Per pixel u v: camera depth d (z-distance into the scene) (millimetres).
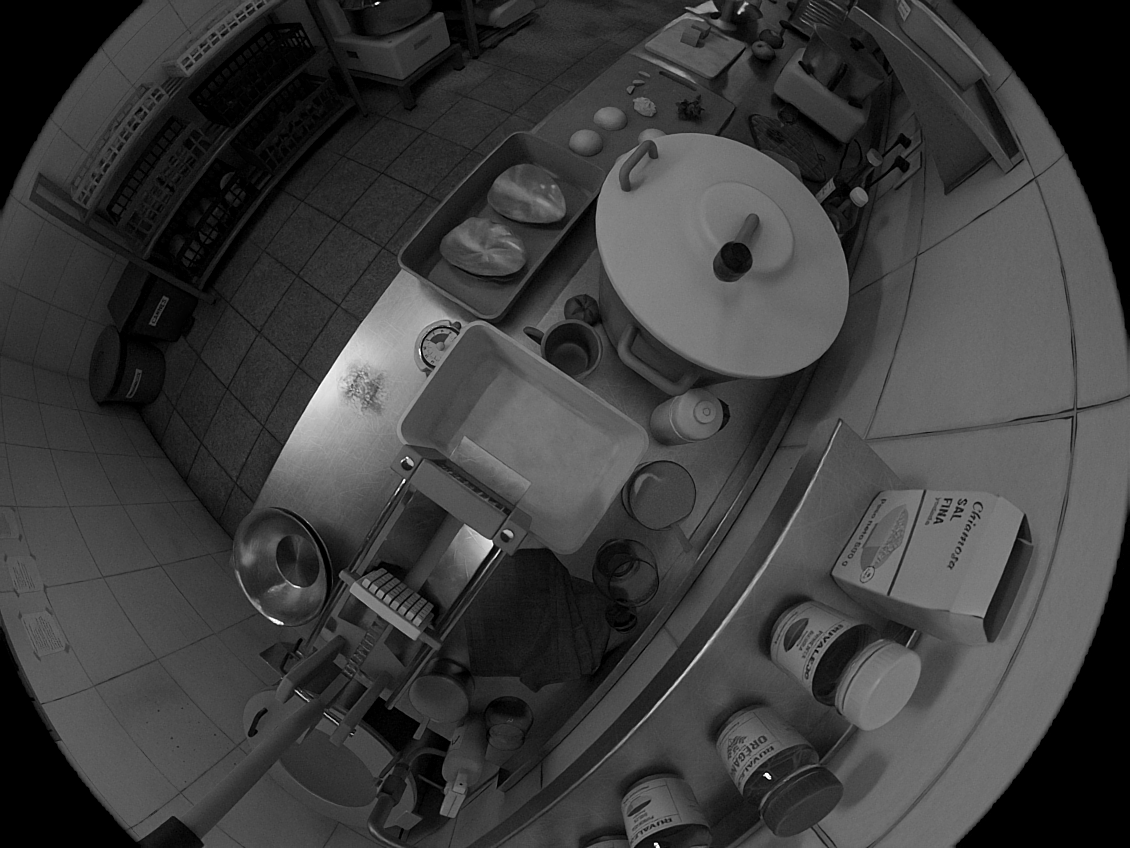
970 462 234
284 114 1451
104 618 603
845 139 757
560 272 768
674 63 823
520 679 693
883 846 72
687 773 225
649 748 227
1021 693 62
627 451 695
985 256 270
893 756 140
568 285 766
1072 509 87
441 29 1436
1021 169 155
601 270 587
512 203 745
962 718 105
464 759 542
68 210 645
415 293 765
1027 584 113
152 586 925
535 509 731
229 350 1676
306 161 1760
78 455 938
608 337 737
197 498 1614
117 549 874
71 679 291
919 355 380
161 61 593
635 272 469
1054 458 123
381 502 735
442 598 520
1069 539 81
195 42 566
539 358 643
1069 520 87
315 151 1765
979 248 284
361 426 745
